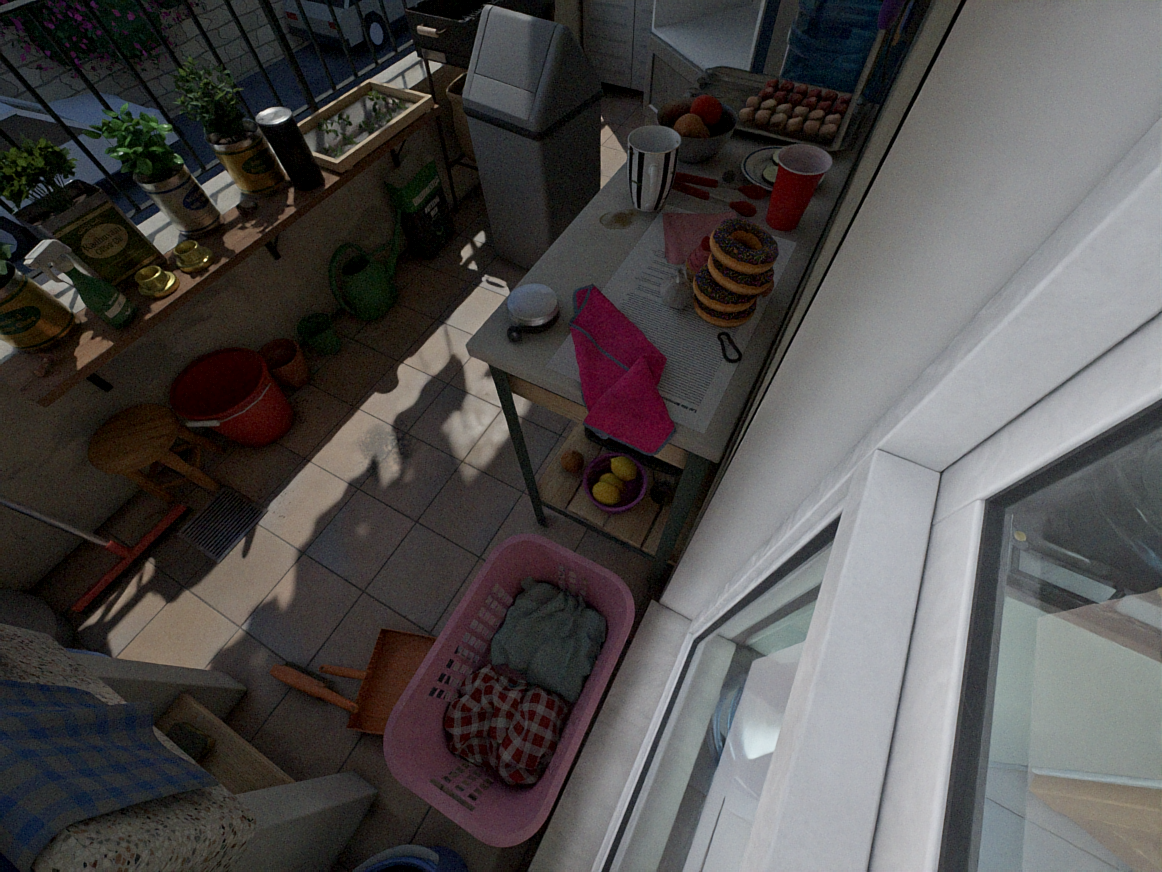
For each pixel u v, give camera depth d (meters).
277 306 1.777
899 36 0.864
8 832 0.484
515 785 1.162
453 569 1.448
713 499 0.675
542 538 1.212
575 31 2.689
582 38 2.773
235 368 1.652
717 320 0.769
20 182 1.072
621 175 1.021
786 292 0.829
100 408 1.415
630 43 2.650
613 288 0.842
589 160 1.833
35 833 0.483
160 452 1.379
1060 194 0.242
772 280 0.803
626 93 2.948
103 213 1.203
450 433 1.699
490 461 1.637
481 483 1.595
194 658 1.334
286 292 1.787
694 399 0.716
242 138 1.451
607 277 0.858
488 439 1.682
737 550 0.770
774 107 1.100
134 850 0.526
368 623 1.372
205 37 1.374
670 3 2.215
